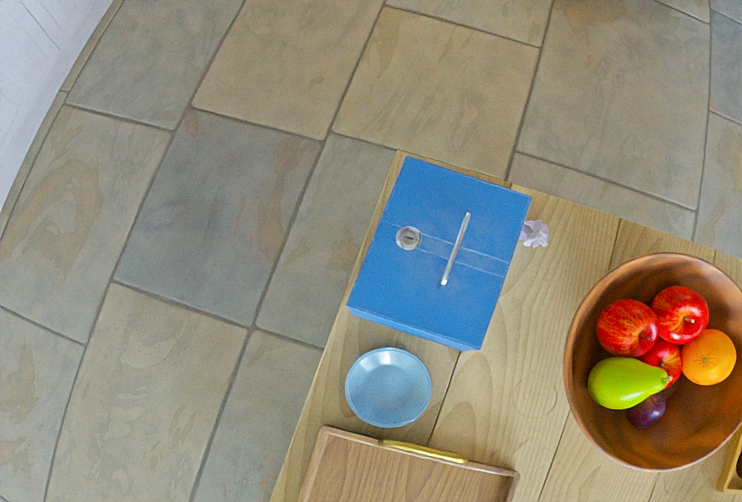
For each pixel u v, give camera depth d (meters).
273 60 1.673
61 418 1.423
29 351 1.464
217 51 1.686
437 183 0.684
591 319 0.696
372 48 1.684
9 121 1.403
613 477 0.688
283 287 1.514
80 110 1.639
